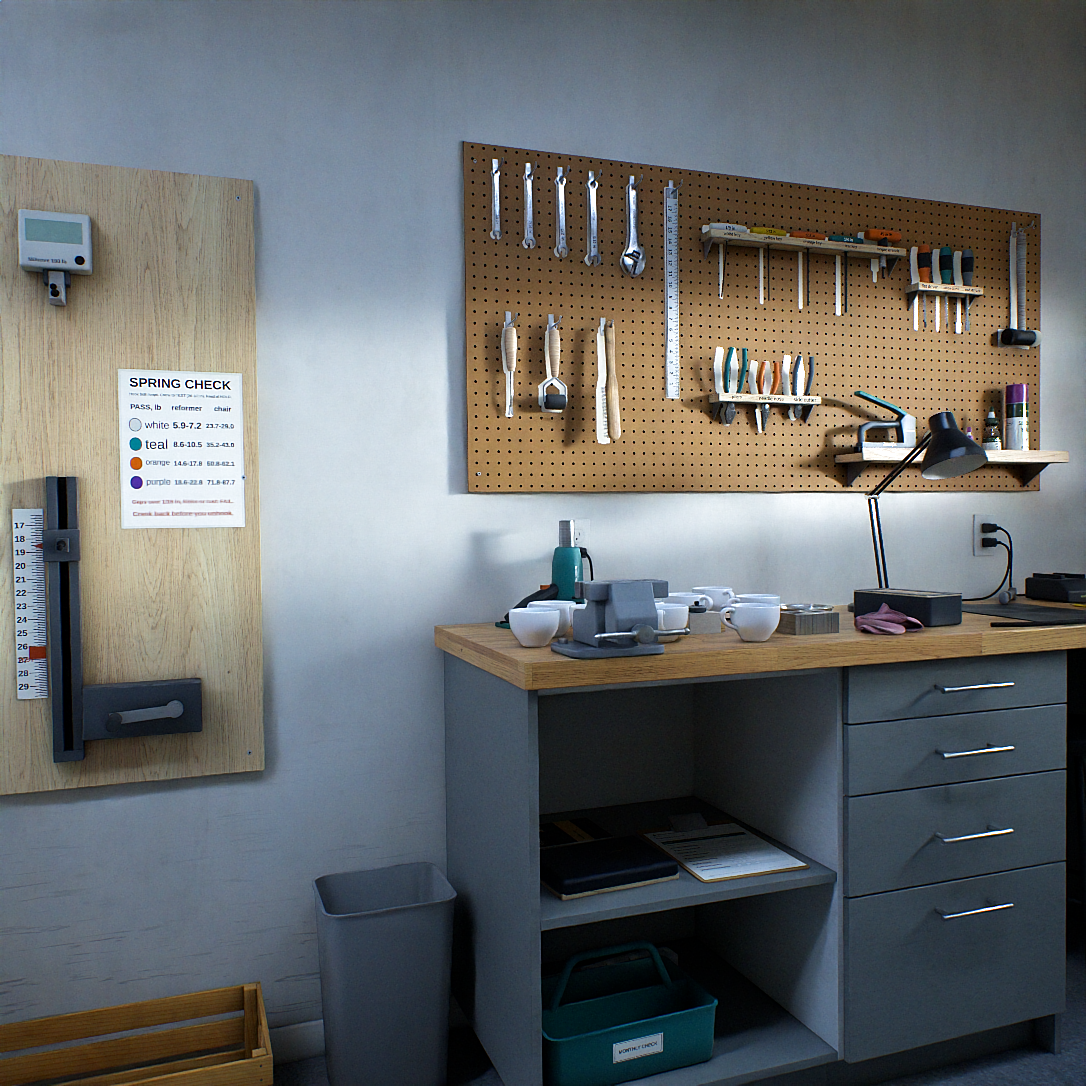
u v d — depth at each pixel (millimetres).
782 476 2432
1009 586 2635
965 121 2631
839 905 1850
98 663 1906
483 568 2192
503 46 2180
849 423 2497
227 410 1976
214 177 1959
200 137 1966
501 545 2206
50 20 1869
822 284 2459
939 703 1896
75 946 1921
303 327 2045
